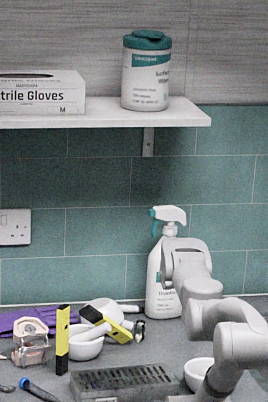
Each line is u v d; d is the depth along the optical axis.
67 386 2.205
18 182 2.436
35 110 2.204
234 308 1.539
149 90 2.252
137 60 2.228
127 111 2.272
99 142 2.438
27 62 2.332
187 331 1.713
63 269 2.551
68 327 2.220
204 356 2.362
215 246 2.613
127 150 2.461
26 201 2.460
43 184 2.451
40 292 2.563
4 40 2.301
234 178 2.548
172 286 1.901
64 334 2.211
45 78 2.216
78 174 2.460
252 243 2.632
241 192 2.568
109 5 2.319
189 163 2.508
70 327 2.349
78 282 2.574
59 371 2.240
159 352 2.370
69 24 2.317
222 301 1.570
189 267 1.846
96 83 2.386
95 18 2.324
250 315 1.507
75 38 2.333
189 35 2.384
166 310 2.519
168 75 2.270
